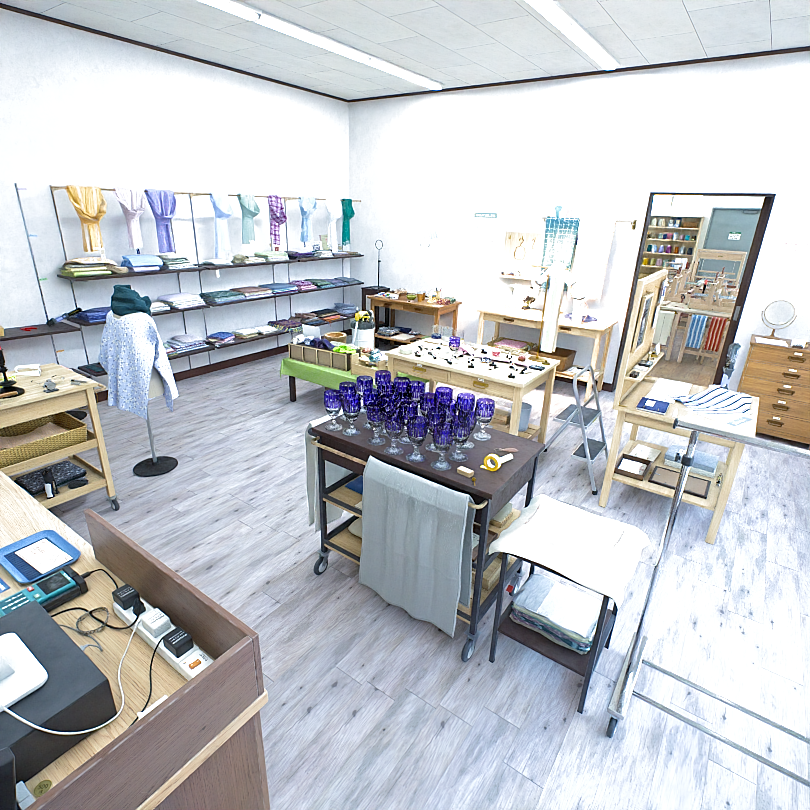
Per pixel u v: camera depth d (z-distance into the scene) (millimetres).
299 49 4373
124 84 4302
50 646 987
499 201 5629
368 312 5661
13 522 1518
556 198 5262
